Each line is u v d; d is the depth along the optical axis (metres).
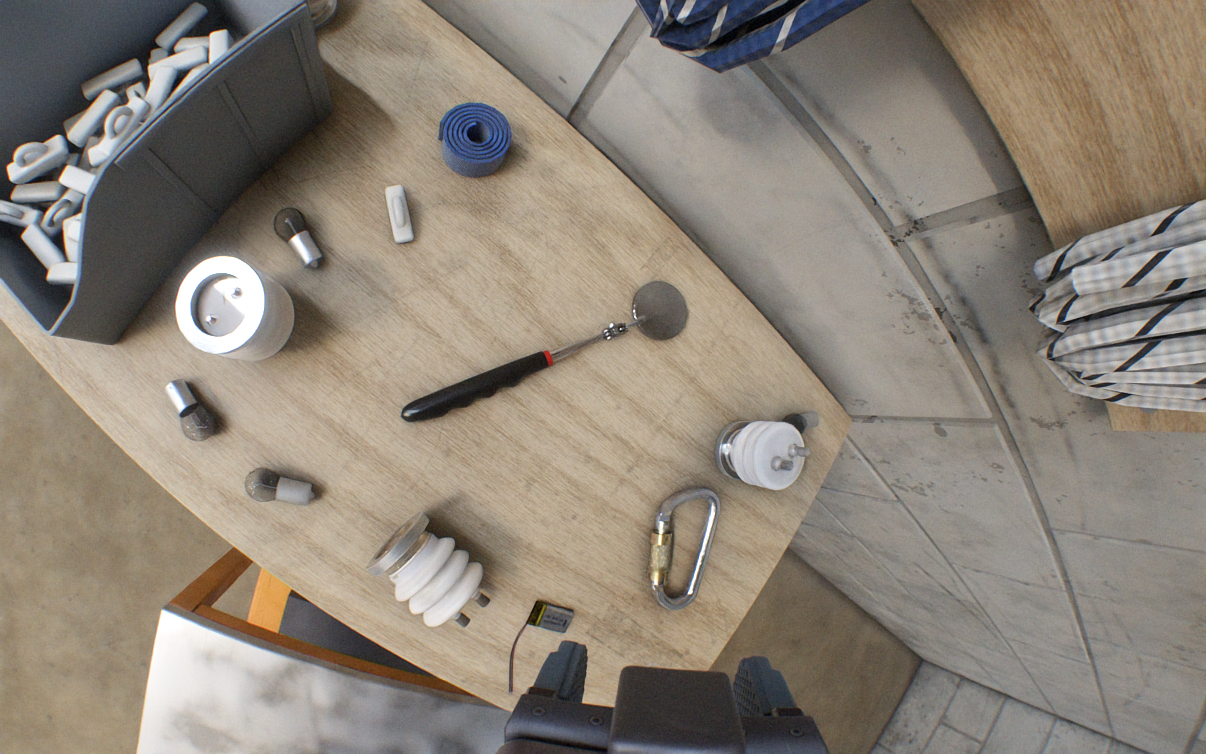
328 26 0.285
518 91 0.345
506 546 0.326
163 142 0.166
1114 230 0.126
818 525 0.952
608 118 0.360
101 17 0.164
